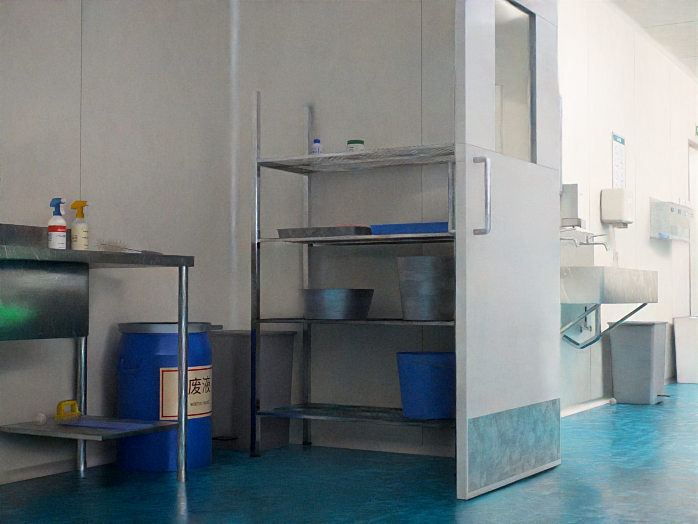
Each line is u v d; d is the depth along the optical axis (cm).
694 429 538.7
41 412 401.6
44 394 403.1
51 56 409.2
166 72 469.9
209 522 315.0
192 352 412.4
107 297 434.3
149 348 407.6
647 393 661.6
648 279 619.4
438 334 453.4
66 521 316.3
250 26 510.1
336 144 482.9
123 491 365.4
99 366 429.6
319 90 488.5
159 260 372.9
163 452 405.6
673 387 792.3
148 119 458.7
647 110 795.4
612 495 358.3
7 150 389.1
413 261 416.8
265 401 464.4
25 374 394.9
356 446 470.9
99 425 373.2
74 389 417.0
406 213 463.2
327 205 484.4
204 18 494.8
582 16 654.2
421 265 416.8
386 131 469.6
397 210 465.5
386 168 469.0
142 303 453.2
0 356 384.6
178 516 323.6
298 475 398.5
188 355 410.9
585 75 657.7
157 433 405.6
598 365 672.0
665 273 838.0
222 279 503.8
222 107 506.1
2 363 385.4
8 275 318.4
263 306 501.3
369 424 469.7
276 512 329.7
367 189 473.7
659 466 420.1
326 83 486.7
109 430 363.7
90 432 358.2
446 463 427.6
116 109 441.0
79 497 354.4
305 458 440.8
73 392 416.5
